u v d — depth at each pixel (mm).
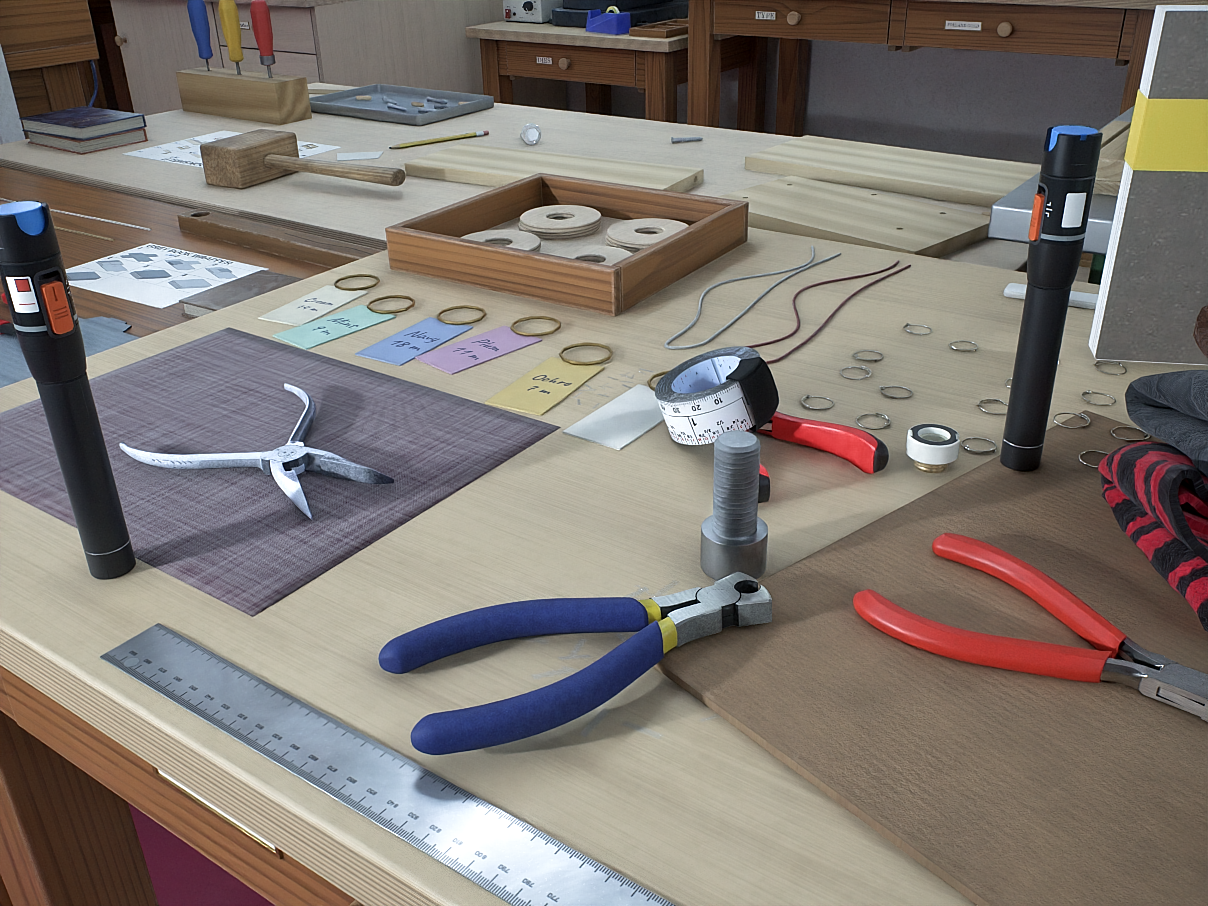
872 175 1439
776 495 564
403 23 3410
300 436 616
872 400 663
